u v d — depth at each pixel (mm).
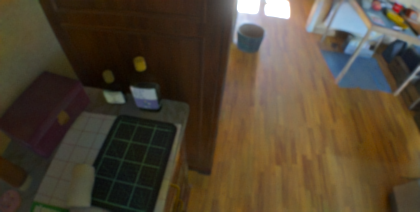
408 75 1847
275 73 1984
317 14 2323
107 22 537
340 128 1606
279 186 1305
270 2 2991
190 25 508
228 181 1319
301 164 1405
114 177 449
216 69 607
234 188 1292
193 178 1324
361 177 1343
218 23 491
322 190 1289
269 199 1252
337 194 1270
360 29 2251
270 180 1330
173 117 563
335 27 2312
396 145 1511
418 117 1627
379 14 1537
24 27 499
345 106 1758
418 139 1549
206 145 992
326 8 2253
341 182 1322
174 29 524
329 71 2048
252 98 1771
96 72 709
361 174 1357
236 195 1264
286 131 1574
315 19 2377
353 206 1216
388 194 1255
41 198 407
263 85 1874
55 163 461
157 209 415
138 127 535
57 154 476
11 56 476
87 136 513
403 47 2005
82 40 601
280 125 1607
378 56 2300
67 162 466
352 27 2258
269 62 2084
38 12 536
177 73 648
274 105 1732
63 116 483
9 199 368
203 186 1293
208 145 988
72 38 600
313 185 1311
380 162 1415
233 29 2142
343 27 2287
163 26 522
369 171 1371
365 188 1291
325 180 1332
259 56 2138
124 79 713
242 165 1391
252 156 1435
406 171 1360
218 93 688
